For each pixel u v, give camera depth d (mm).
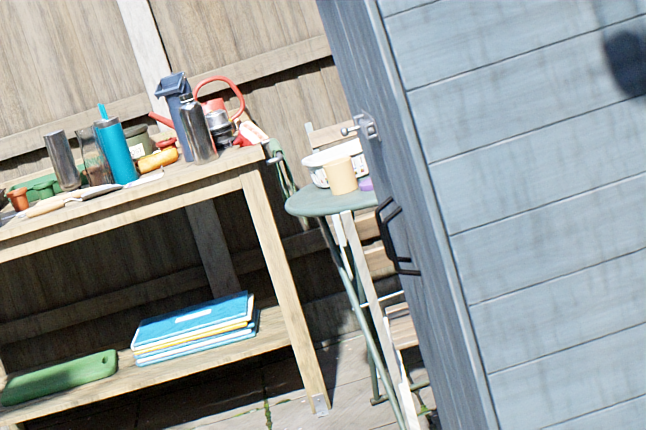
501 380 1782
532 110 1732
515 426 1787
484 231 1761
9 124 4686
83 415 4706
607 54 1709
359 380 4066
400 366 3056
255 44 4537
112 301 4671
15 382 4414
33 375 4428
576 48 1714
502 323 1773
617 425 1766
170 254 4669
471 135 1748
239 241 4626
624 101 1714
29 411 4112
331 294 4612
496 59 1731
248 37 4536
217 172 3829
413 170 1818
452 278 1788
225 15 4541
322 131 4291
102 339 4733
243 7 4528
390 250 2171
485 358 1782
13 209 4352
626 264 1738
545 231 1749
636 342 1749
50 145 4108
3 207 4494
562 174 1737
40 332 4722
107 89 4625
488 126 1744
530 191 1746
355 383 4052
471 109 1744
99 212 3926
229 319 4111
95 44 4613
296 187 4576
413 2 1738
